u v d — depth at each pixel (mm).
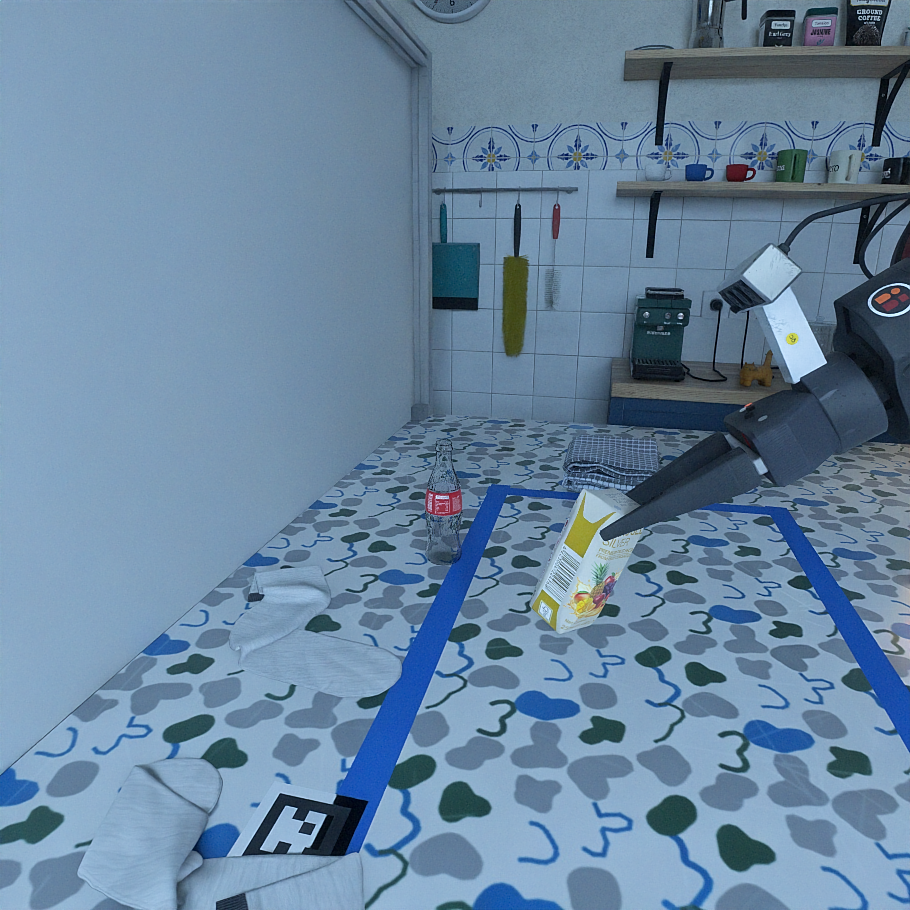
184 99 670
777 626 732
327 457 1136
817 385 368
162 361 675
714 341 2044
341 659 665
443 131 2041
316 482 1097
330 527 995
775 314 374
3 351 483
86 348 568
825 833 459
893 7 1663
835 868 430
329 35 1001
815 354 374
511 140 2002
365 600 786
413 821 474
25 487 514
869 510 1076
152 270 647
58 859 431
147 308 645
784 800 490
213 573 802
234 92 760
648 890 418
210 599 782
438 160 2072
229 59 742
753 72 1737
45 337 522
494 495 1135
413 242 1548
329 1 989
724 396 1651
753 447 366
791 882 421
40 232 507
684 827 468
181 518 729
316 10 949
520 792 501
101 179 567
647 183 1745
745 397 1639
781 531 991
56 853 435
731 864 436
